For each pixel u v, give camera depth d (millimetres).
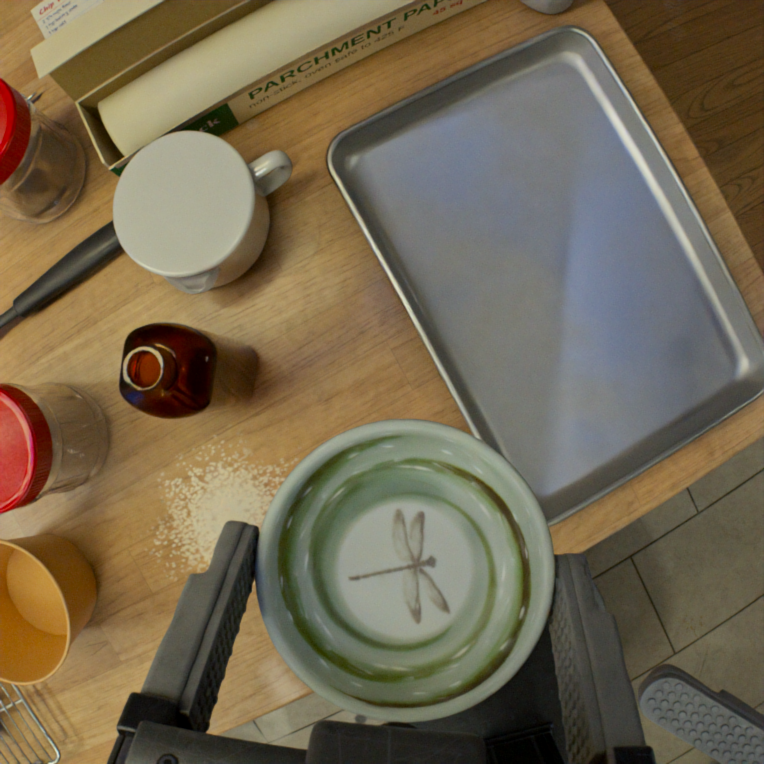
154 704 130
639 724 135
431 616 196
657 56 1344
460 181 454
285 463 461
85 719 468
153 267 388
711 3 1338
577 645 157
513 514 196
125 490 463
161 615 464
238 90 407
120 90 404
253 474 461
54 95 460
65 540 462
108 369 462
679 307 452
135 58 396
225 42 396
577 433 455
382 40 440
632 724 134
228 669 464
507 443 456
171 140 387
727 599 1362
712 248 429
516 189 453
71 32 337
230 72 402
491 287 455
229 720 465
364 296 458
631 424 455
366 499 208
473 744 98
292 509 199
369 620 197
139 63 400
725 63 1341
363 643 194
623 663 152
